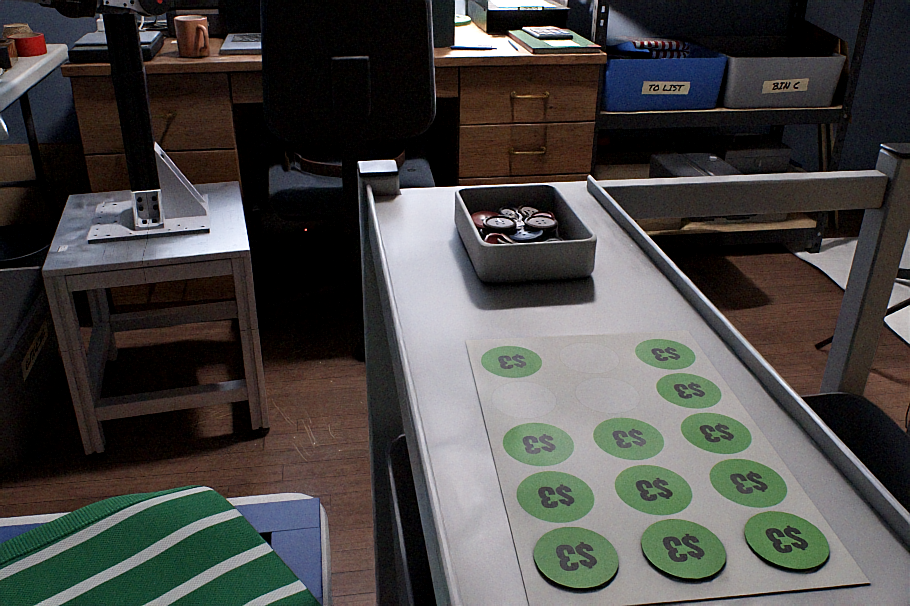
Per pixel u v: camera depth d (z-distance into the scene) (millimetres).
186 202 1821
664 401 317
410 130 1984
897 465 606
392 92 1925
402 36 1858
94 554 561
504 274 402
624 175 2702
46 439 1893
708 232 2808
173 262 1674
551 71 2224
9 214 2721
